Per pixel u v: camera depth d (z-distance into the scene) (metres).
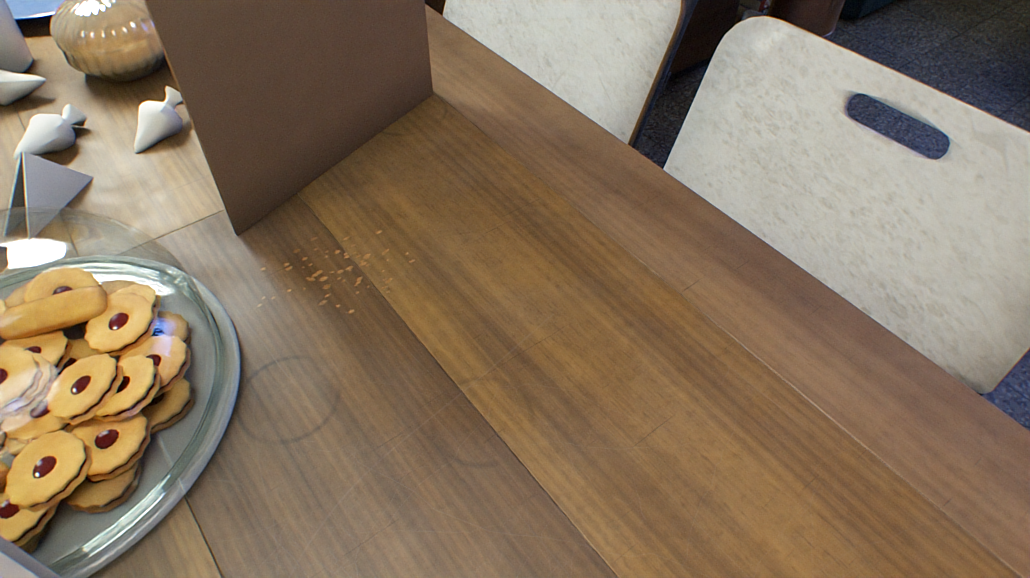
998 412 0.425
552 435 0.413
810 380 0.441
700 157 0.784
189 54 0.428
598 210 0.551
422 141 0.612
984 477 0.395
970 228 0.610
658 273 0.504
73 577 0.352
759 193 0.748
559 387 0.436
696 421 0.420
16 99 0.648
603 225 0.539
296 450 0.404
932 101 0.615
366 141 0.609
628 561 0.362
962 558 0.362
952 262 0.625
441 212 0.548
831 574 0.357
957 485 0.391
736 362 0.450
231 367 0.444
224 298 0.484
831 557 0.363
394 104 0.620
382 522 0.375
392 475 0.394
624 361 0.450
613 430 0.416
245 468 0.396
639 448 0.407
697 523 0.376
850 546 0.367
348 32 0.535
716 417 0.422
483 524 0.375
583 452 0.405
